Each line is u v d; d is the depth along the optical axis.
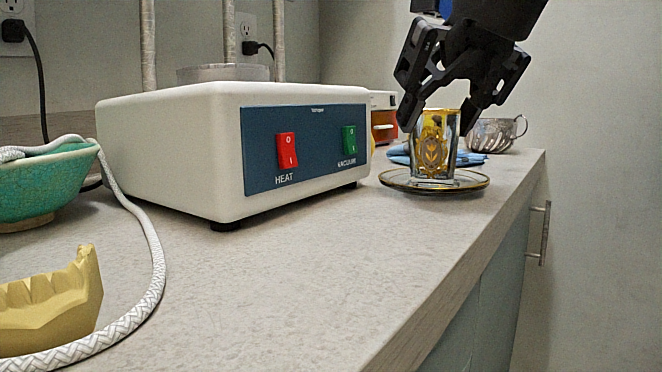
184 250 0.234
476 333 0.392
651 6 0.553
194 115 0.251
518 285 0.709
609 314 0.677
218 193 0.250
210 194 0.254
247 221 0.295
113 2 0.562
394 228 0.269
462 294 0.228
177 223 0.292
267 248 0.237
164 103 0.274
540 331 0.774
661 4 0.542
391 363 0.145
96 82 0.559
